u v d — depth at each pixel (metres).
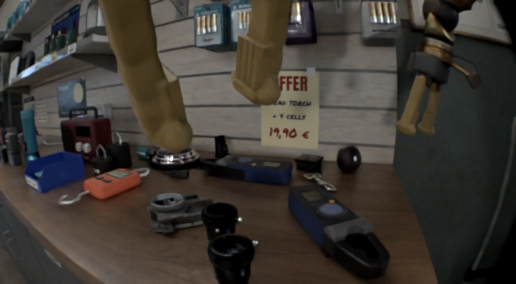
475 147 0.512
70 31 0.761
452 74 0.513
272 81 0.149
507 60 0.405
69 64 0.942
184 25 0.780
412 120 0.327
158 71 0.099
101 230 0.340
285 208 0.424
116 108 0.992
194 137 0.845
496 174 0.482
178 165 0.646
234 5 0.581
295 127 0.704
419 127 0.397
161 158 0.665
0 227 0.862
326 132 0.673
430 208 0.603
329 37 0.617
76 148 0.693
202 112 0.814
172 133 0.120
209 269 0.270
